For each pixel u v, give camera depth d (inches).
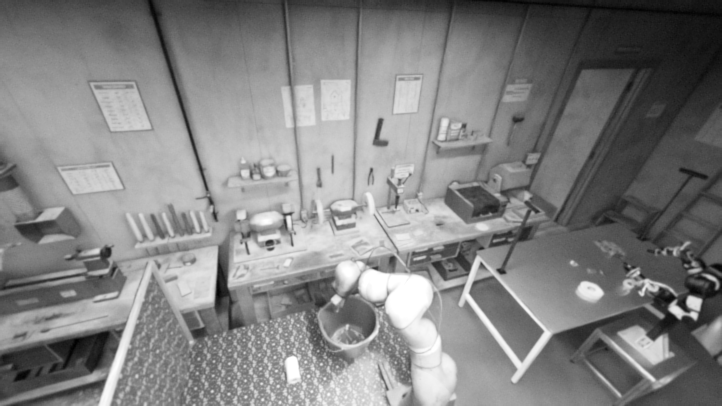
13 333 68.02
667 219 145.92
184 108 70.38
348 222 94.23
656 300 71.05
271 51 70.50
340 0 69.22
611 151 136.76
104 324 70.80
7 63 57.35
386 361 67.12
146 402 45.50
